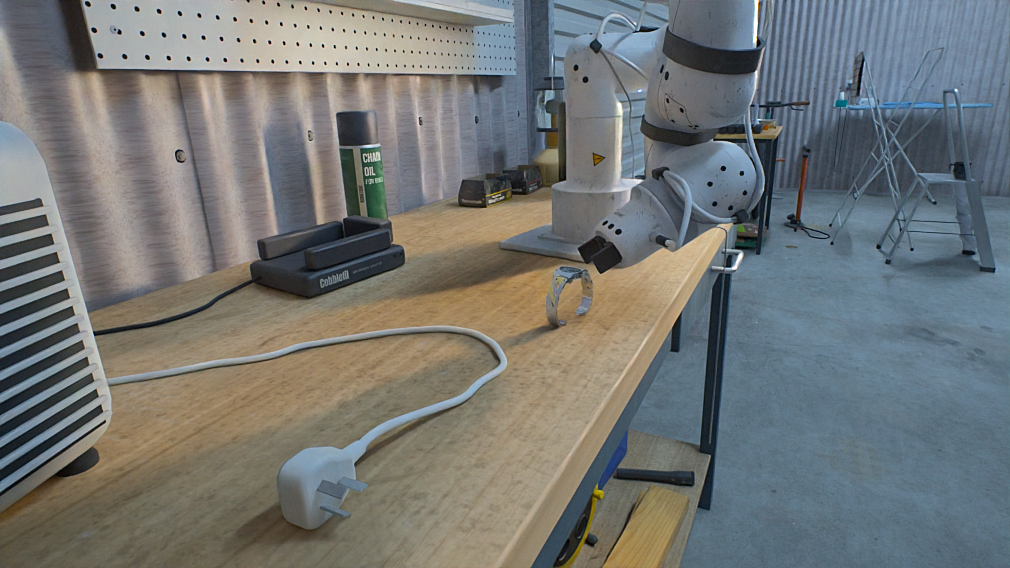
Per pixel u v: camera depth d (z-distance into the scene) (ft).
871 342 8.364
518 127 5.235
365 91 3.391
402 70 3.477
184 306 2.141
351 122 2.868
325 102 3.075
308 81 3.005
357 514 1.051
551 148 4.504
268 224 2.828
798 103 15.538
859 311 9.492
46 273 1.049
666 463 4.914
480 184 3.734
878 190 19.019
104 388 1.205
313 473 0.986
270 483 1.143
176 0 2.223
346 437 1.288
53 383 1.073
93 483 1.160
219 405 1.441
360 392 1.481
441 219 3.463
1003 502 5.158
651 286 2.192
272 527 1.026
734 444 6.110
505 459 1.194
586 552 4.001
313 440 1.281
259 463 1.207
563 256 2.576
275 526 1.028
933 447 5.954
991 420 6.386
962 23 16.857
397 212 3.722
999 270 11.252
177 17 2.234
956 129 17.620
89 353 1.141
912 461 5.748
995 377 7.288
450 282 2.313
